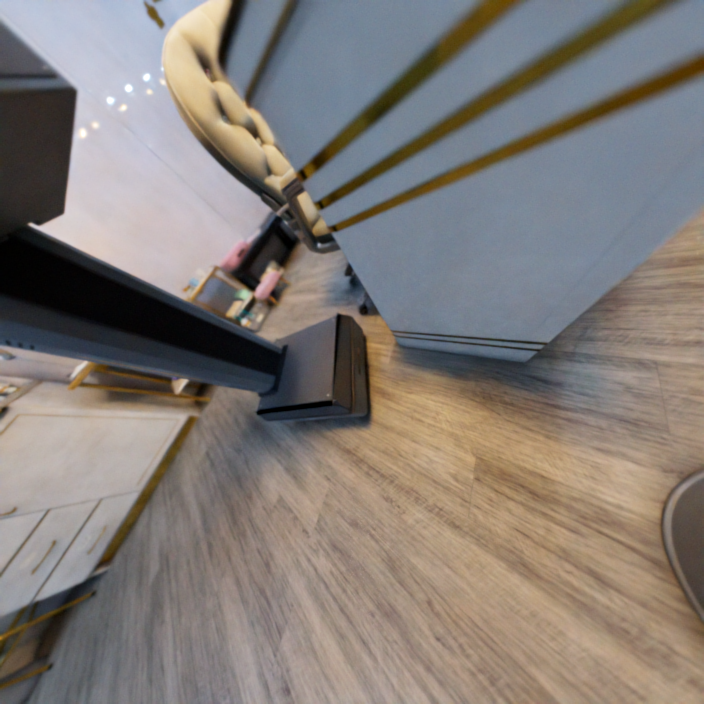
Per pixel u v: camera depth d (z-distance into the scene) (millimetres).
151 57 1303
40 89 206
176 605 781
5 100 187
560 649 310
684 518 291
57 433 970
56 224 1106
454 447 513
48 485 971
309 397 584
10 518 897
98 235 1232
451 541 434
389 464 584
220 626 638
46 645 1196
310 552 591
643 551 310
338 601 496
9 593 925
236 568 708
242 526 783
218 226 1778
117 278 394
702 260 423
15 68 193
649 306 435
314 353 678
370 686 401
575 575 332
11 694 1001
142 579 979
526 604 345
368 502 566
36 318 299
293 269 1974
